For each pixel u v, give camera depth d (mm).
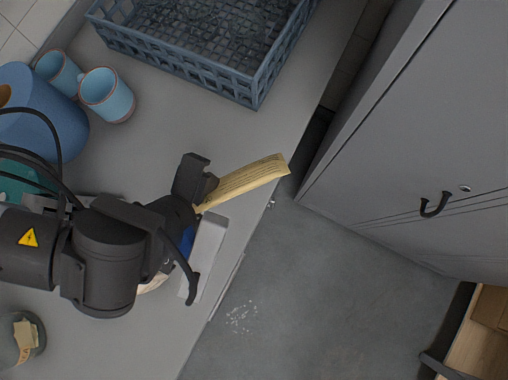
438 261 1116
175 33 652
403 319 1376
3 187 513
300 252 1443
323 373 1333
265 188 586
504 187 400
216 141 604
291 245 1449
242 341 1366
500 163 356
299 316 1388
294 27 558
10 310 538
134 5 643
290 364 1344
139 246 217
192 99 621
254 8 663
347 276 1420
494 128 306
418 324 1369
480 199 479
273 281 1419
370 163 598
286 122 610
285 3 666
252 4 658
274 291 1410
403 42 274
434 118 358
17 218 192
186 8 666
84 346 529
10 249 178
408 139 439
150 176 592
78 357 524
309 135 1547
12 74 421
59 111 497
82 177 592
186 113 615
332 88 1270
